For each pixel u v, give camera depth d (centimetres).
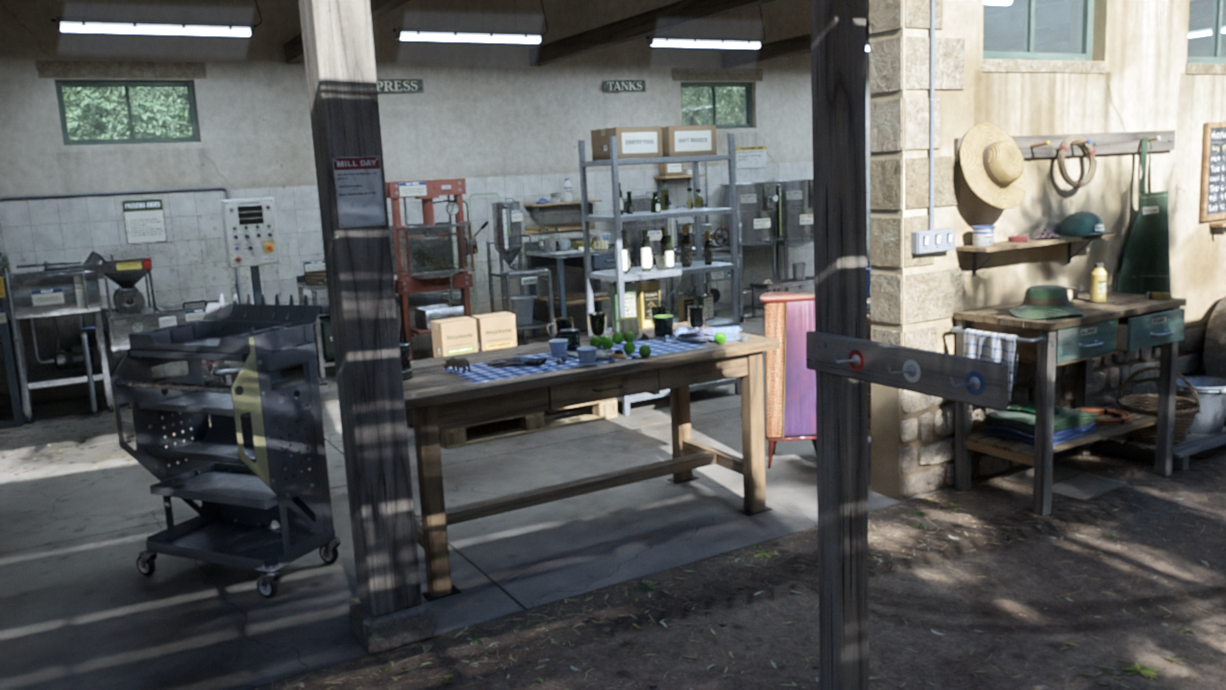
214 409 378.9
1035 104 464.7
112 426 682.2
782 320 498.1
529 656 324.0
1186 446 485.0
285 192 844.3
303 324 394.4
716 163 1065.8
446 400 360.0
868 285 773.4
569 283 993.6
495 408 376.3
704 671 308.4
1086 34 488.1
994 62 446.1
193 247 813.1
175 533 416.4
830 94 214.0
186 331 405.9
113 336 725.0
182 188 801.4
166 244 802.6
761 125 1090.0
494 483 510.6
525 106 946.1
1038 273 480.9
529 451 567.2
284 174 842.2
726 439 571.7
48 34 744.0
